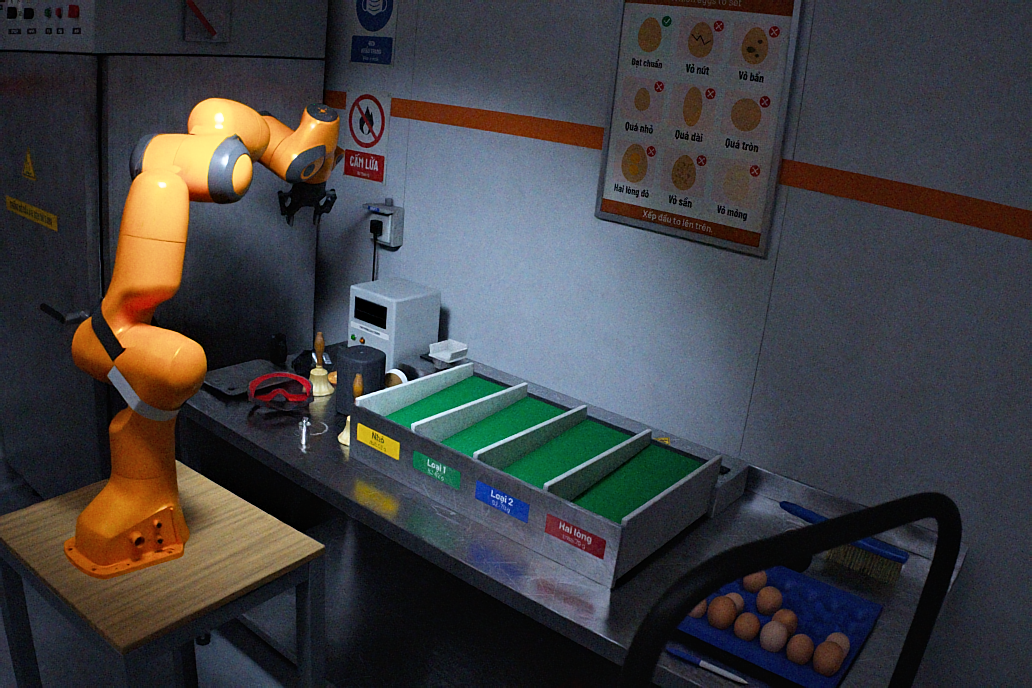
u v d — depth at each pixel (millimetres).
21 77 2315
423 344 2377
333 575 2464
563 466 1780
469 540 1631
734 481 1829
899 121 1636
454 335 2535
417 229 2551
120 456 1363
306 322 2808
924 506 887
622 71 2006
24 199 2425
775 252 1867
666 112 1955
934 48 1559
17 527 1427
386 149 2568
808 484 1914
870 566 1638
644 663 741
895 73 1620
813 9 1700
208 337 2521
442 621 2310
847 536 825
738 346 1968
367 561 2552
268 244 2603
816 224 1794
